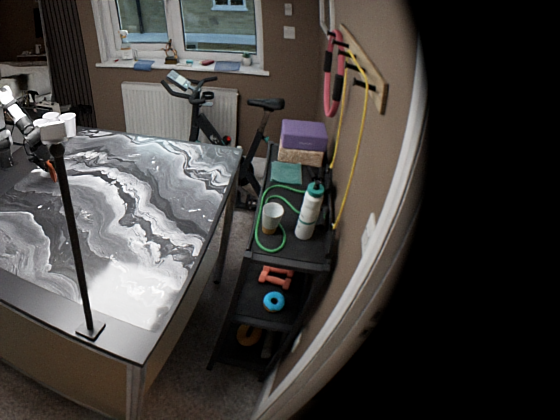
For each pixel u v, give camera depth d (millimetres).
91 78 3207
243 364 1135
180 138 2791
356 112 813
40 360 1392
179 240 1057
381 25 519
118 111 3181
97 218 1265
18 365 1384
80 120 3481
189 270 932
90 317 805
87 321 812
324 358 563
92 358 1346
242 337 1198
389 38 471
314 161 1185
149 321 813
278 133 2277
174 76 2140
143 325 807
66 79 3365
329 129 1339
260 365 1088
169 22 2693
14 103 1468
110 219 1243
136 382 781
